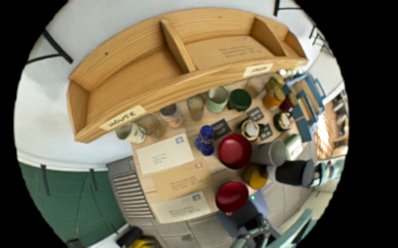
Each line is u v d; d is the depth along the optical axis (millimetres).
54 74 86
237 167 281
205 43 179
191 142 383
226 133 368
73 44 76
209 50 169
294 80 295
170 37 123
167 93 131
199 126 396
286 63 123
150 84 164
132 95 164
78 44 86
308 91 288
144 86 165
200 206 302
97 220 524
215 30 170
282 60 113
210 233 753
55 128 212
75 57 105
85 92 181
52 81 93
